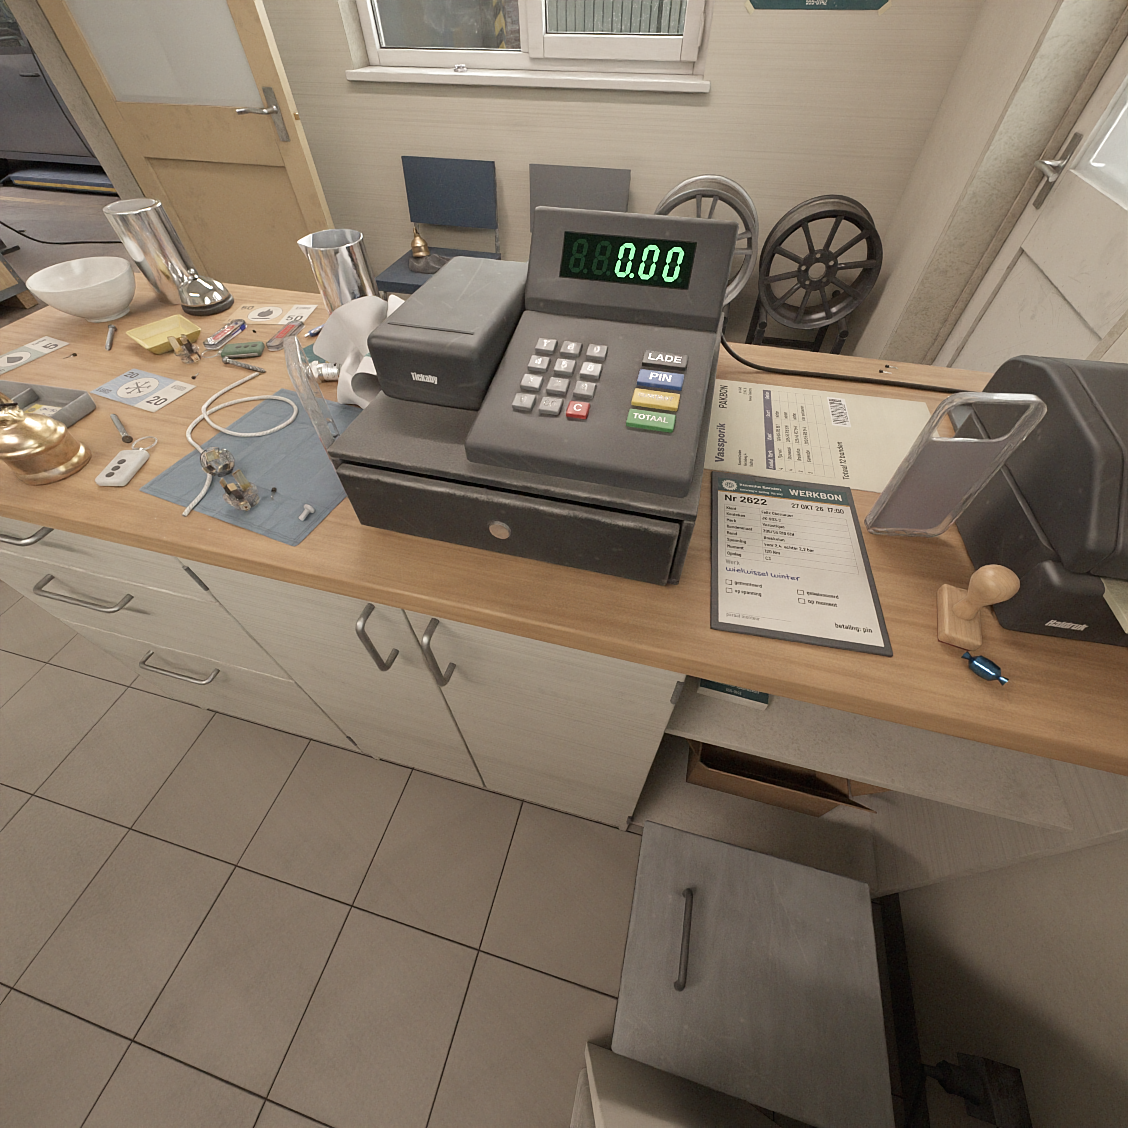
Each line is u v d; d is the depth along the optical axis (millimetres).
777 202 1982
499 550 498
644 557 449
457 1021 987
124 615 880
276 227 2135
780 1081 576
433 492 457
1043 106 1224
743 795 1135
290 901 1114
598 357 483
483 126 2043
